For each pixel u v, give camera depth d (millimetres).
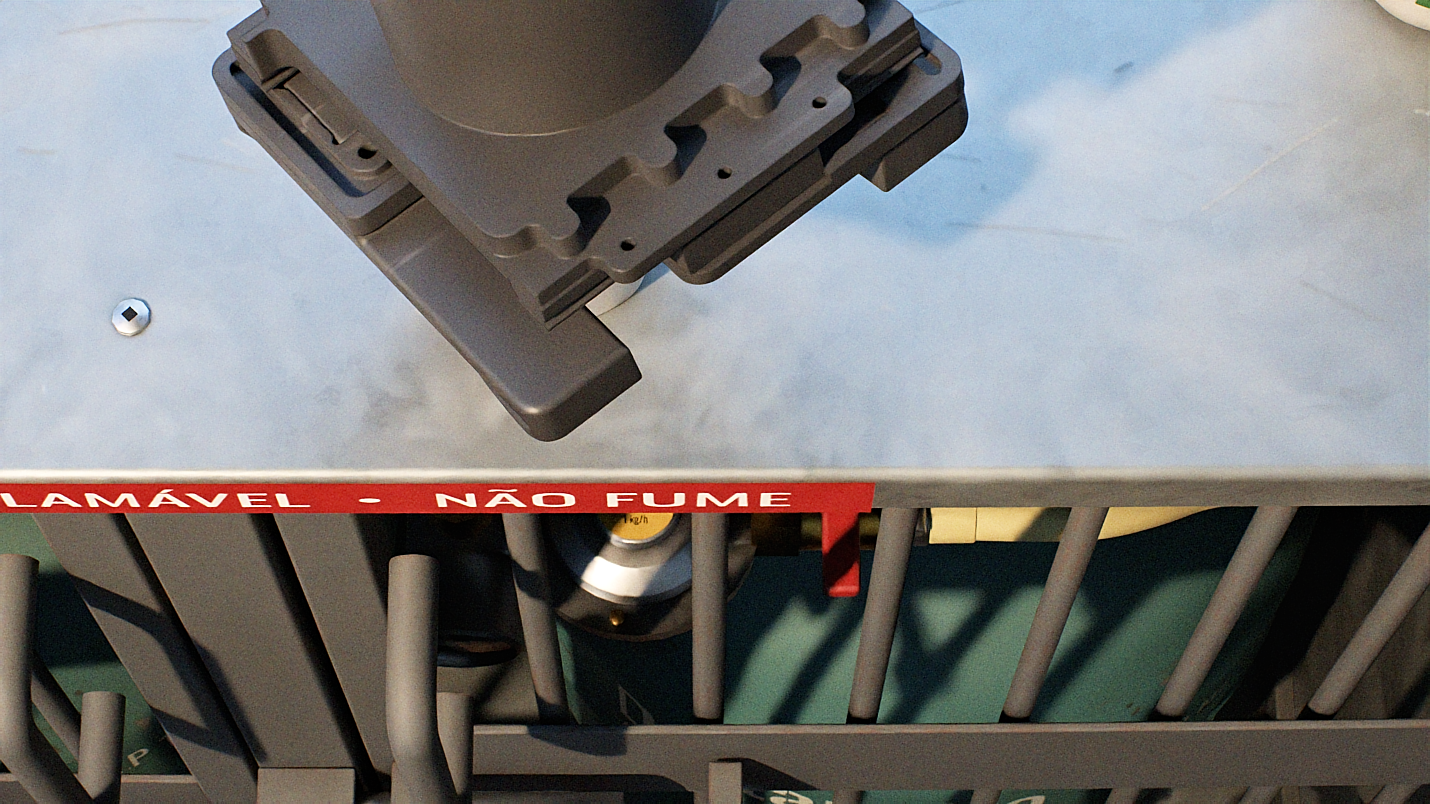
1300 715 921
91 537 719
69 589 1224
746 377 625
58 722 903
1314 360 628
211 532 709
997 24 654
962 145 644
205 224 636
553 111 505
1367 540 1379
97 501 627
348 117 532
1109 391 625
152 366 625
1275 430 622
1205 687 1283
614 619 919
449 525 908
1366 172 643
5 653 721
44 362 625
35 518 707
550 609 807
